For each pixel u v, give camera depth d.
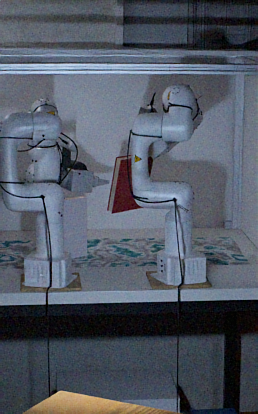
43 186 3.127
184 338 4.228
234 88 3.919
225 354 4.125
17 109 3.804
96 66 2.992
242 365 4.303
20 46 3.830
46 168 3.227
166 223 3.227
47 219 3.045
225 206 4.025
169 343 4.222
